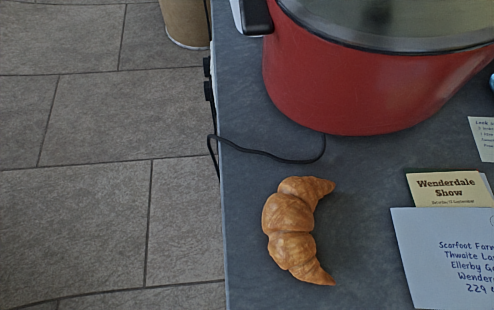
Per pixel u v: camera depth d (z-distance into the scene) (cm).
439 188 41.2
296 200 35.3
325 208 40.0
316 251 37.5
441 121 46.6
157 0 196.2
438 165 43.2
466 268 36.4
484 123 46.4
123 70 169.4
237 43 53.6
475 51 30.1
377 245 37.9
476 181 41.7
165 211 132.6
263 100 48.0
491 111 47.5
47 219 130.4
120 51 175.9
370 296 35.3
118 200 134.7
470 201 40.4
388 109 37.1
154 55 174.4
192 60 173.1
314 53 32.0
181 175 140.5
